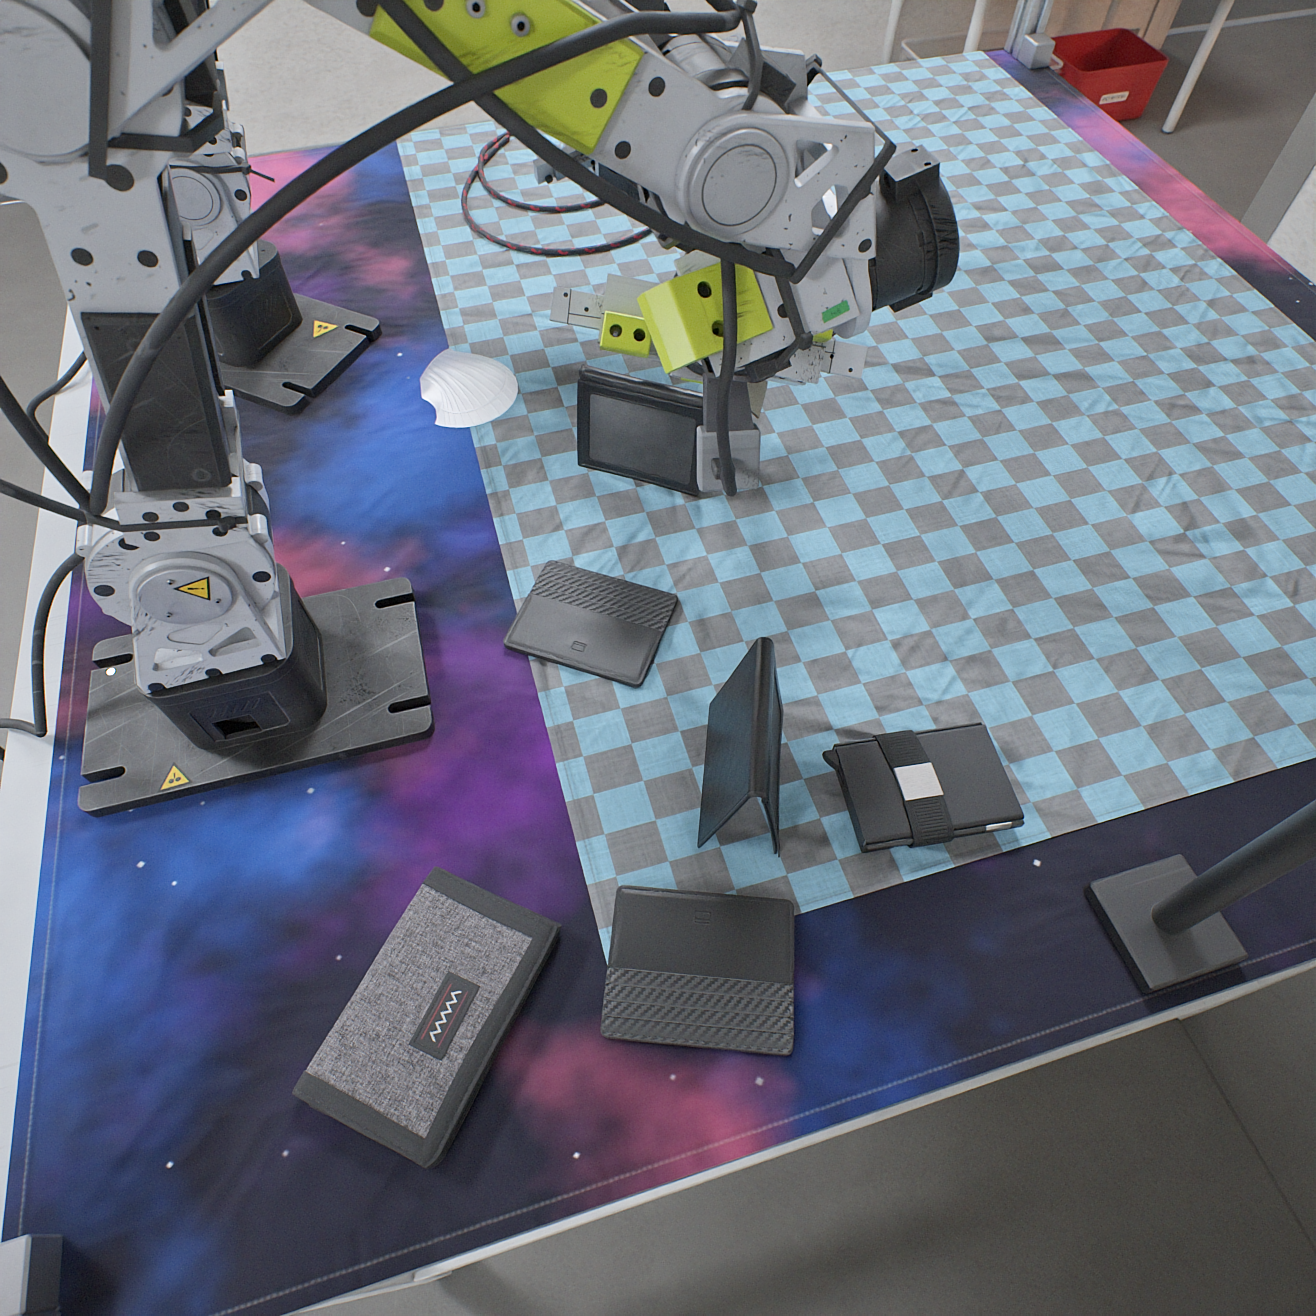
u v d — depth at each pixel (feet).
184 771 1.710
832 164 1.147
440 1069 1.396
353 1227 1.318
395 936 1.516
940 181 1.326
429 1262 1.293
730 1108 1.405
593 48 0.933
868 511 2.131
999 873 1.622
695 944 1.529
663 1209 3.570
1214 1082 3.824
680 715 1.811
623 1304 3.396
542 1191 1.342
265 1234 1.313
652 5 1.916
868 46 8.708
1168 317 2.559
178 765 1.717
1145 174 3.016
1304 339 2.498
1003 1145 3.693
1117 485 2.177
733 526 2.106
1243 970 1.522
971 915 1.578
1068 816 1.682
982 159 3.072
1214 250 2.756
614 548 2.068
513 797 1.713
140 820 1.689
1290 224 3.554
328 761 1.753
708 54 1.126
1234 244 2.775
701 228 1.162
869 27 8.564
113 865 1.638
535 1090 1.421
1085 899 1.594
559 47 0.913
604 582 1.993
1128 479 2.188
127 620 1.429
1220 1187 3.605
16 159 0.883
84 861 1.643
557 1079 1.430
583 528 2.104
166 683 1.547
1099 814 1.684
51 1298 1.252
